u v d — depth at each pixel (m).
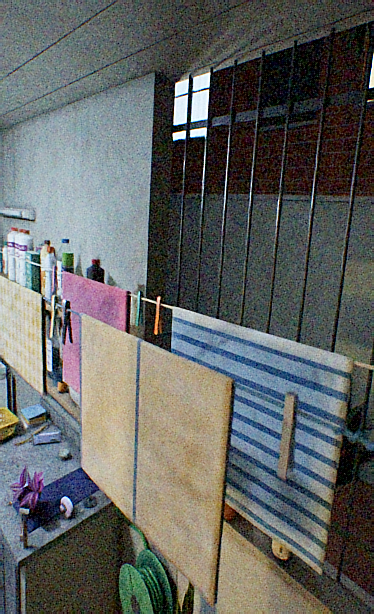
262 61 1.058
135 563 1.648
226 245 4.536
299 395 0.563
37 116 2.038
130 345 0.522
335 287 3.564
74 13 0.970
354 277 3.421
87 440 0.647
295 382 0.566
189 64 1.194
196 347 0.723
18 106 1.886
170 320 5.442
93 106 1.596
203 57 1.135
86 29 1.044
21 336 0.859
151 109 1.310
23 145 2.223
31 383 0.836
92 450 0.635
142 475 0.527
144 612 1.368
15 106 1.892
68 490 1.648
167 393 0.468
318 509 0.554
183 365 0.441
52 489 1.643
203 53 1.110
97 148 1.599
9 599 1.474
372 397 3.386
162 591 1.437
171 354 0.460
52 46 1.173
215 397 0.406
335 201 3.473
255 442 0.634
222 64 1.168
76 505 1.573
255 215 4.184
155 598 1.397
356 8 0.824
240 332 0.639
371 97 0.863
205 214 4.753
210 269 4.767
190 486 0.450
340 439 0.519
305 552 0.579
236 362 0.651
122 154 1.464
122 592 1.481
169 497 0.483
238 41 1.018
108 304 0.952
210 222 4.700
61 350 2.047
